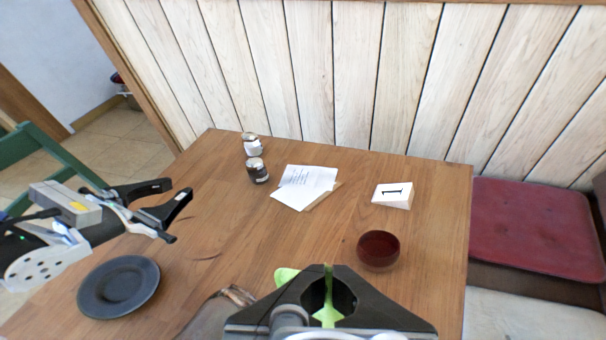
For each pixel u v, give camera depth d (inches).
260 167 29.57
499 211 38.23
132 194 18.57
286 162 33.55
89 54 87.36
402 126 42.39
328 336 4.65
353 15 32.47
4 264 12.85
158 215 16.69
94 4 41.37
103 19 42.98
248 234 27.12
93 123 91.63
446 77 34.91
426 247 24.99
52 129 83.00
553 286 32.62
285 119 48.12
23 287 13.41
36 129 36.19
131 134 86.12
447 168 31.19
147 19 40.70
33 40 74.59
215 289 23.68
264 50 39.17
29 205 37.14
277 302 6.67
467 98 36.21
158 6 38.62
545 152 39.01
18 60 72.91
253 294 23.18
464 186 29.33
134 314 22.73
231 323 5.90
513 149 40.00
